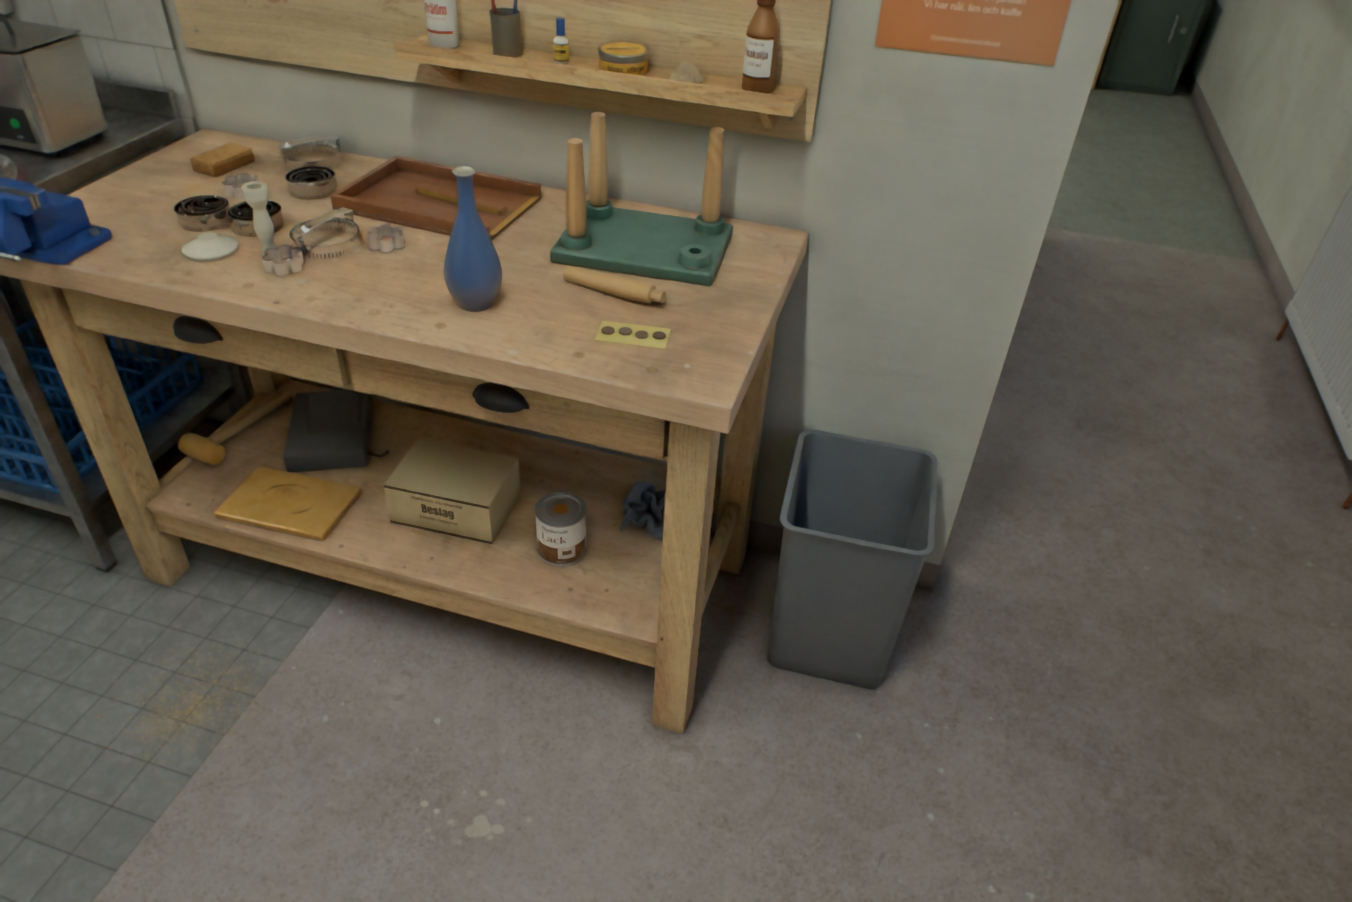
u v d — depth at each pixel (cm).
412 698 201.8
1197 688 213.5
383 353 153.2
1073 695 210.4
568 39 177.6
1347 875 179.9
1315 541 254.4
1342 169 331.7
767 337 161.3
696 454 152.1
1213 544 251.6
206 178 194.2
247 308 156.2
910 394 202.8
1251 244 401.2
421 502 202.0
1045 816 186.7
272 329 157.4
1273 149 403.9
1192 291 365.0
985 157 169.8
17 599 218.2
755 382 199.8
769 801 186.6
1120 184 447.4
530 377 147.0
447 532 205.7
